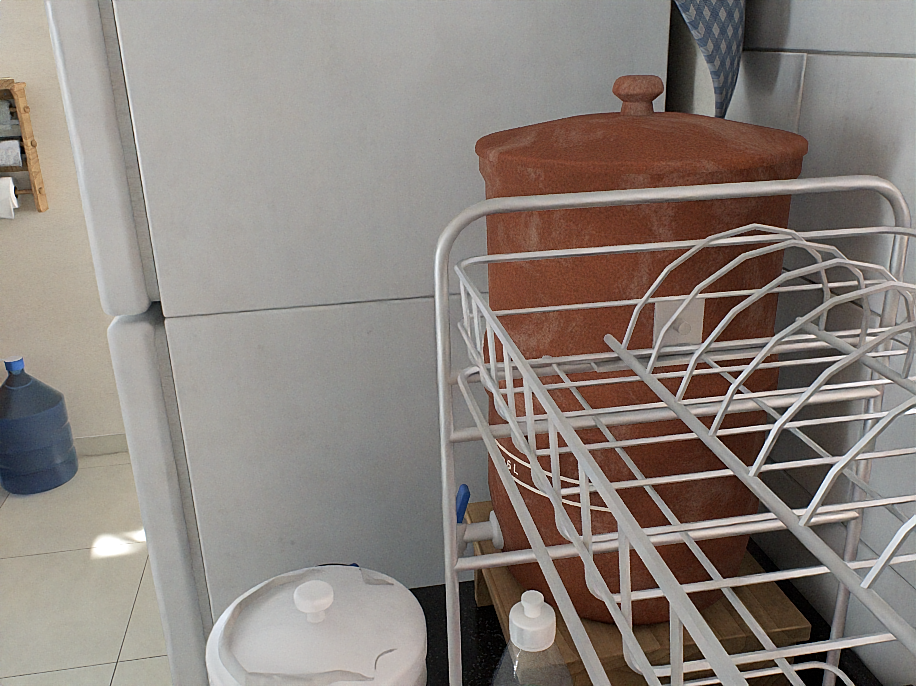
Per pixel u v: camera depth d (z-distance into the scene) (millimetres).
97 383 3211
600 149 610
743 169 594
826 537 790
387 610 690
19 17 2743
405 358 1034
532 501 728
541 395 262
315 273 978
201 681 1148
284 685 613
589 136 638
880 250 678
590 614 745
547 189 618
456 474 1104
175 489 1045
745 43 855
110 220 917
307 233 960
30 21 2752
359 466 1075
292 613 683
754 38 838
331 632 660
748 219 618
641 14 940
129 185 918
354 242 973
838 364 260
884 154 663
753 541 922
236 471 1048
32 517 2882
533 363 423
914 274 641
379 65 910
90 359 3174
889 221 664
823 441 781
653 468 672
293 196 943
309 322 997
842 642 227
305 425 1042
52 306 3081
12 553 2683
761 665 761
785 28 783
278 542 1093
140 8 851
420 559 1140
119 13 850
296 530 1091
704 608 754
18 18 2743
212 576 1093
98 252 928
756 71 840
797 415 821
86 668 2184
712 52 755
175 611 1102
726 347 440
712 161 582
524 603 630
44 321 3095
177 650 1123
